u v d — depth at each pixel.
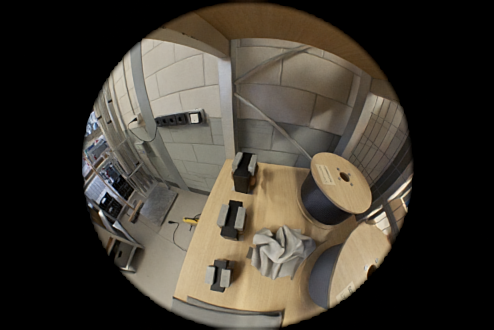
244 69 0.378
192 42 0.114
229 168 0.580
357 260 0.099
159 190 1.199
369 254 0.093
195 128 0.651
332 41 0.102
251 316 0.099
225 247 0.292
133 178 0.954
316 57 0.260
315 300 0.102
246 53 0.318
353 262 0.100
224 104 0.423
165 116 0.554
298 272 0.214
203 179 1.052
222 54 0.239
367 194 0.235
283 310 0.111
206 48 0.167
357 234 0.149
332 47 0.132
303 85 0.380
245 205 0.420
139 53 0.209
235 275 0.220
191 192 1.321
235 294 0.168
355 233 0.153
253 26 0.130
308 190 0.371
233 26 0.128
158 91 0.462
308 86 0.376
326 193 0.260
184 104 0.535
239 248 0.292
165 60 0.315
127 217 0.830
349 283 0.064
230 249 0.288
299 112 0.481
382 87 0.119
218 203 0.422
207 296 0.150
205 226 0.343
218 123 0.607
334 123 0.461
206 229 0.335
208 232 0.327
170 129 0.679
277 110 0.500
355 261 0.099
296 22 0.082
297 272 0.214
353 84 0.273
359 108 0.293
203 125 0.628
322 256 0.215
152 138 0.765
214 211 0.394
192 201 1.220
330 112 0.429
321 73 0.309
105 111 0.351
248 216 0.384
